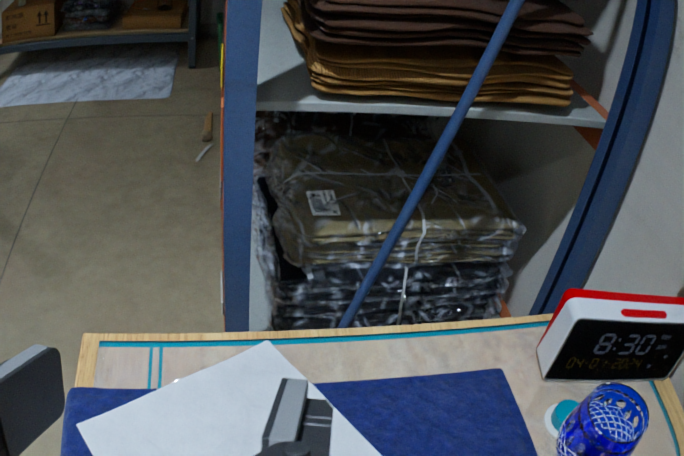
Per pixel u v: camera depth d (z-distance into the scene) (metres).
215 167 2.281
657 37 0.539
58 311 1.581
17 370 0.125
